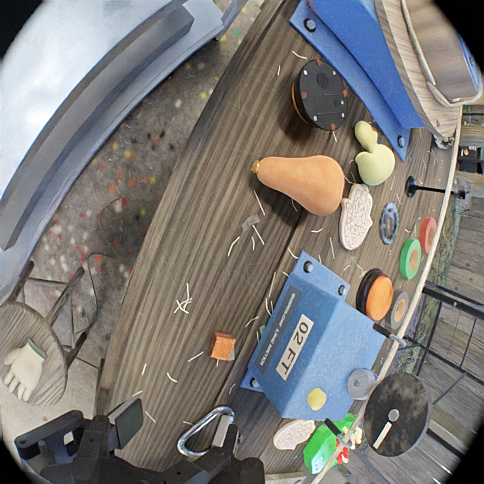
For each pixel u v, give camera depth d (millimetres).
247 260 343
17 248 705
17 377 499
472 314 660
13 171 309
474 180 1542
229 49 1023
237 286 344
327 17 298
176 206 316
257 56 297
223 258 330
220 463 106
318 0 275
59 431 100
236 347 360
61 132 637
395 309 477
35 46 272
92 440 98
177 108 999
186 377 339
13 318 497
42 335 542
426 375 2010
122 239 1011
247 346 367
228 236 327
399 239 470
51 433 94
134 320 307
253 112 310
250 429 404
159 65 803
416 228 495
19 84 277
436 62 234
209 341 343
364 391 270
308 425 449
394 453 195
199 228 312
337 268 407
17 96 282
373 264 445
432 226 499
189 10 789
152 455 342
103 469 86
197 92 1015
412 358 2225
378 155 333
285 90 321
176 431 349
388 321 486
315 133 349
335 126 316
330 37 325
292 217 358
